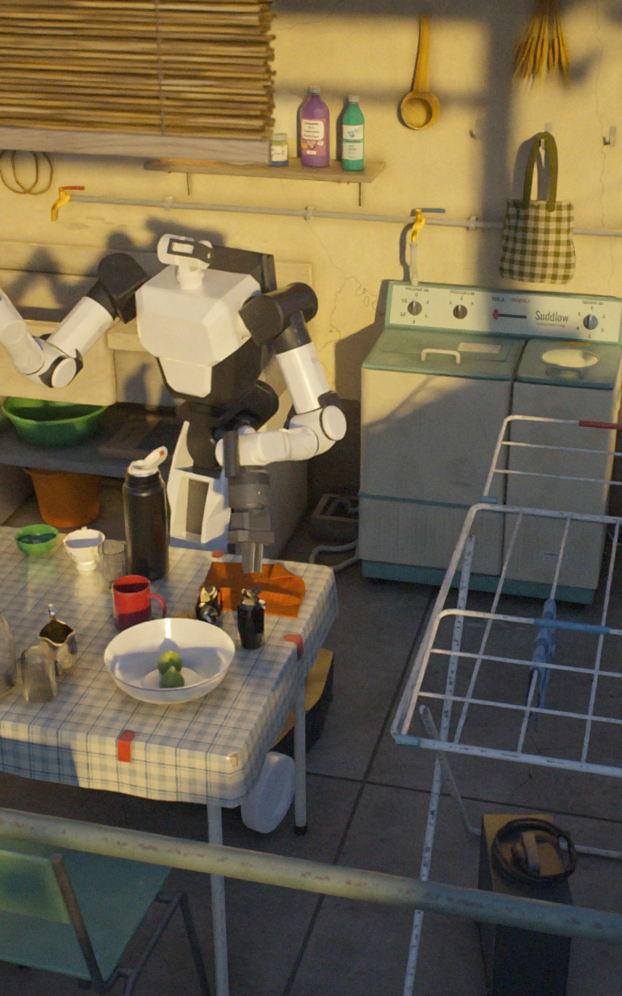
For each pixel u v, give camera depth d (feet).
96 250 16.197
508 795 12.068
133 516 10.281
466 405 14.060
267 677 9.353
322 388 10.351
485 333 14.925
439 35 14.311
